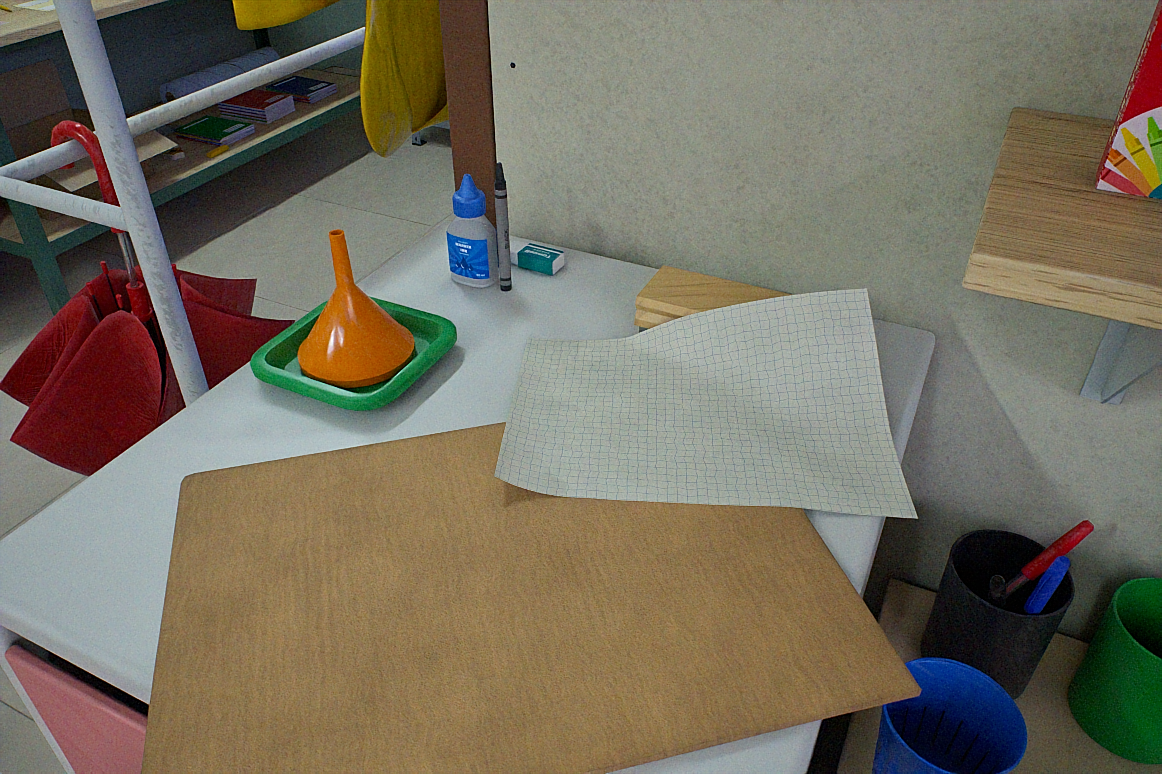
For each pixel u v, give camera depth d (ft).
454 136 2.272
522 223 2.331
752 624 1.242
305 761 1.078
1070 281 1.154
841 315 1.668
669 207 2.110
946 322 1.953
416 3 3.337
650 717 1.124
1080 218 1.272
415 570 1.324
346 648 1.211
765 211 2.005
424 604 1.272
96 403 3.305
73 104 9.651
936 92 1.714
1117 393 1.734
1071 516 2.069
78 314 3.299
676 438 1.571
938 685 1.794
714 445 1.554
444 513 1.421
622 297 1.995
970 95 1.690
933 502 2.220
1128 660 1.821
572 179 2.190
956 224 1.830
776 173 1.946
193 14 10.725
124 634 1.248
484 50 2.102
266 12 2.800
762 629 1.235
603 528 1.393
